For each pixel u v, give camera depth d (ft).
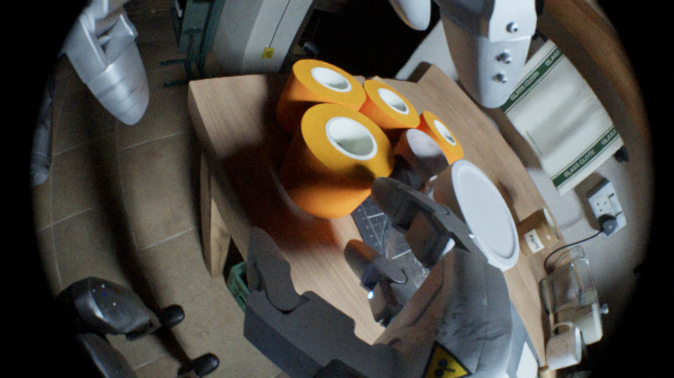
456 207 0.485
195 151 3.742
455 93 1.914
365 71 9.716
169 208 2.976
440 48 1.935
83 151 2.334
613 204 1.010
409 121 0.917
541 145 1.383
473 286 0.227
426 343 0.186
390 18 10.775
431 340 0.185
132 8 4.277
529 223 1.348
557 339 0.881
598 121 0.952
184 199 3.195
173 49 4.819
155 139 3.388
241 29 4.216
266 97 0.921
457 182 0.530
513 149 1.768
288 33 4.591
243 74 4.857
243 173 0.675
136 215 2.591
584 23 0.648
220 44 5.128
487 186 0.655
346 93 0.789
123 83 0.170
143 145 3.182
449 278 0.247
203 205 1.437
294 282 0.570
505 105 1.504
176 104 4.012
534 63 1.210
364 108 0.898
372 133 0.712
